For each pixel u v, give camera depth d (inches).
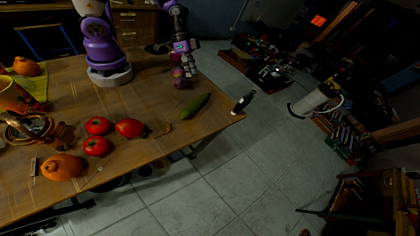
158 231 30.06
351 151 57.80
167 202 35.46
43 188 8.40
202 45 98.28
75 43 59.81
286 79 89.28
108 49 12.41
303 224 39.12
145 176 36.43
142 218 31.11
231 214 37.22
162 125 15.16
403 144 77.00
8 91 7.99
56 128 10.88
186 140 14.85
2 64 32.69
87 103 14.13
